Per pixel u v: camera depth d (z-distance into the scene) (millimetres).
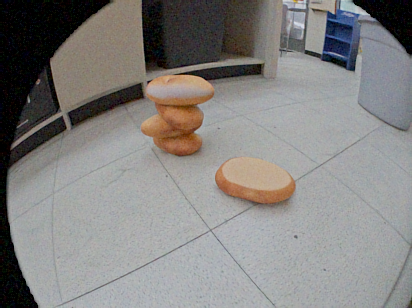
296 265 282
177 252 294
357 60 1889
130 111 667
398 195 394
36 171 425
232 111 641
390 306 210
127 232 311
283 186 332
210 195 377
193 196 374
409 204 372
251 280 267
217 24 717
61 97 484
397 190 407
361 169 456
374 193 395
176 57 751
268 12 732
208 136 523
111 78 589
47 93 441
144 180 401
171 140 441
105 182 394
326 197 382
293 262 286
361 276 259
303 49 2807
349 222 338
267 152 479
